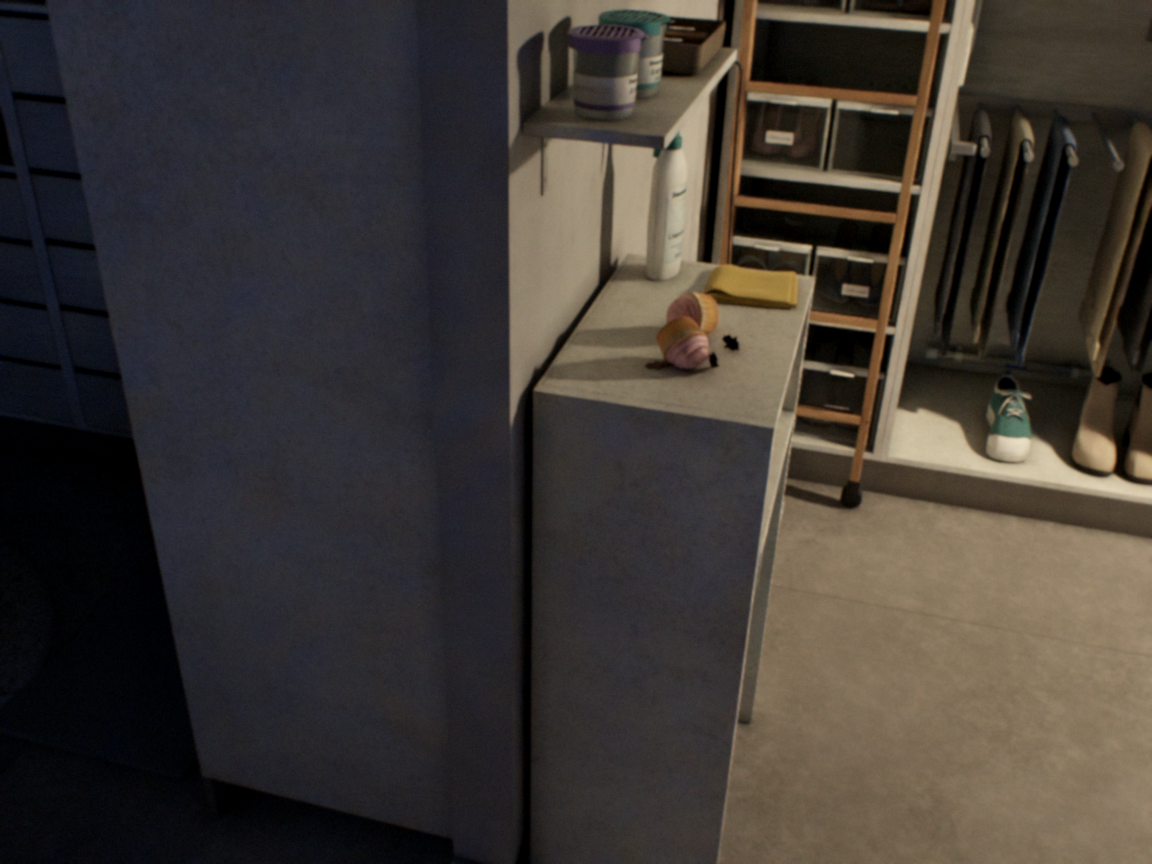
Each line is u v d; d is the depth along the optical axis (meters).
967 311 3.235
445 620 1.551
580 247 1.560
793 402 1.834
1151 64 2.808
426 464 1.457
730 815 1.995
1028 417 3.078
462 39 1.151
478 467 1.409
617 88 1.216
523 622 1.584
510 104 1.177
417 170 1.259
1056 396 3.192
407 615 1.597
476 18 1.137
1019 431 2.861
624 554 1.471
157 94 1.301
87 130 1.350
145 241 1.406
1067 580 2.628
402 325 1.364
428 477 1.466
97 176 1.378
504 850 1.755
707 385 1.412
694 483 1.389
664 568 1.465
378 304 1.358
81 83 1.321
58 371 2.823
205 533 1.626
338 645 1.664
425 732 1.705
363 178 1.282
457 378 1.353
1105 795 2.061
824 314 2.607
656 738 1.615
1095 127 2.911
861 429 2.736
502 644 1.544
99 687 2.217
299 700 1.747
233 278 1.397
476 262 1.270
